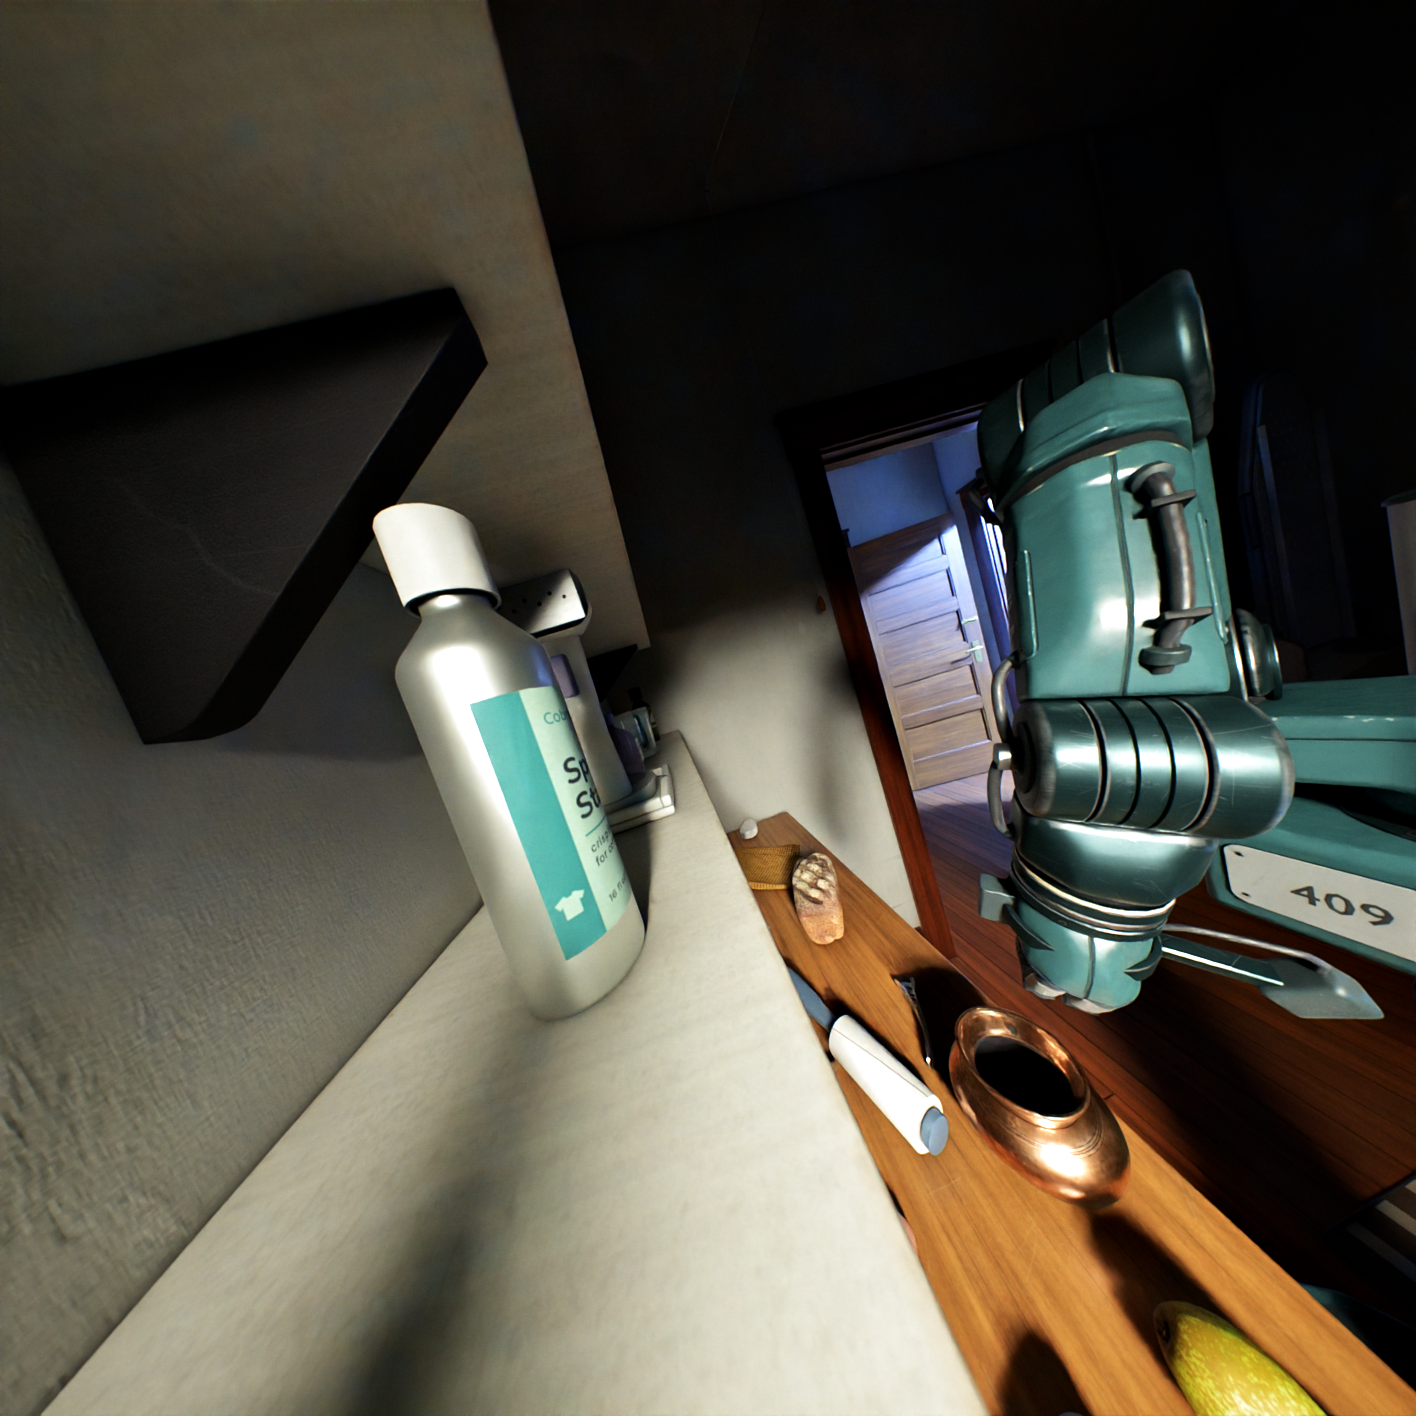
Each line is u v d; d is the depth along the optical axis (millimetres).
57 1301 81
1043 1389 213
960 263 1153
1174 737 130
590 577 402
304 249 103
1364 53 977
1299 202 1116
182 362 114
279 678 138
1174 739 130
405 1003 173
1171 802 131
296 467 119
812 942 593
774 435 1131
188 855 123
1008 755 173
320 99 82
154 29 70
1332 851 201
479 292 125
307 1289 80
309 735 177
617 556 371
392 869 198
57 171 80
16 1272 78
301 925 149
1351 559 1217
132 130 78
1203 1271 232
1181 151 1201
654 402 1090
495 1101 110
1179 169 1204
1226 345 1262
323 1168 106
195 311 108
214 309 109
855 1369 52
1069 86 1046
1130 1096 832
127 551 116
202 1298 85
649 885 209
